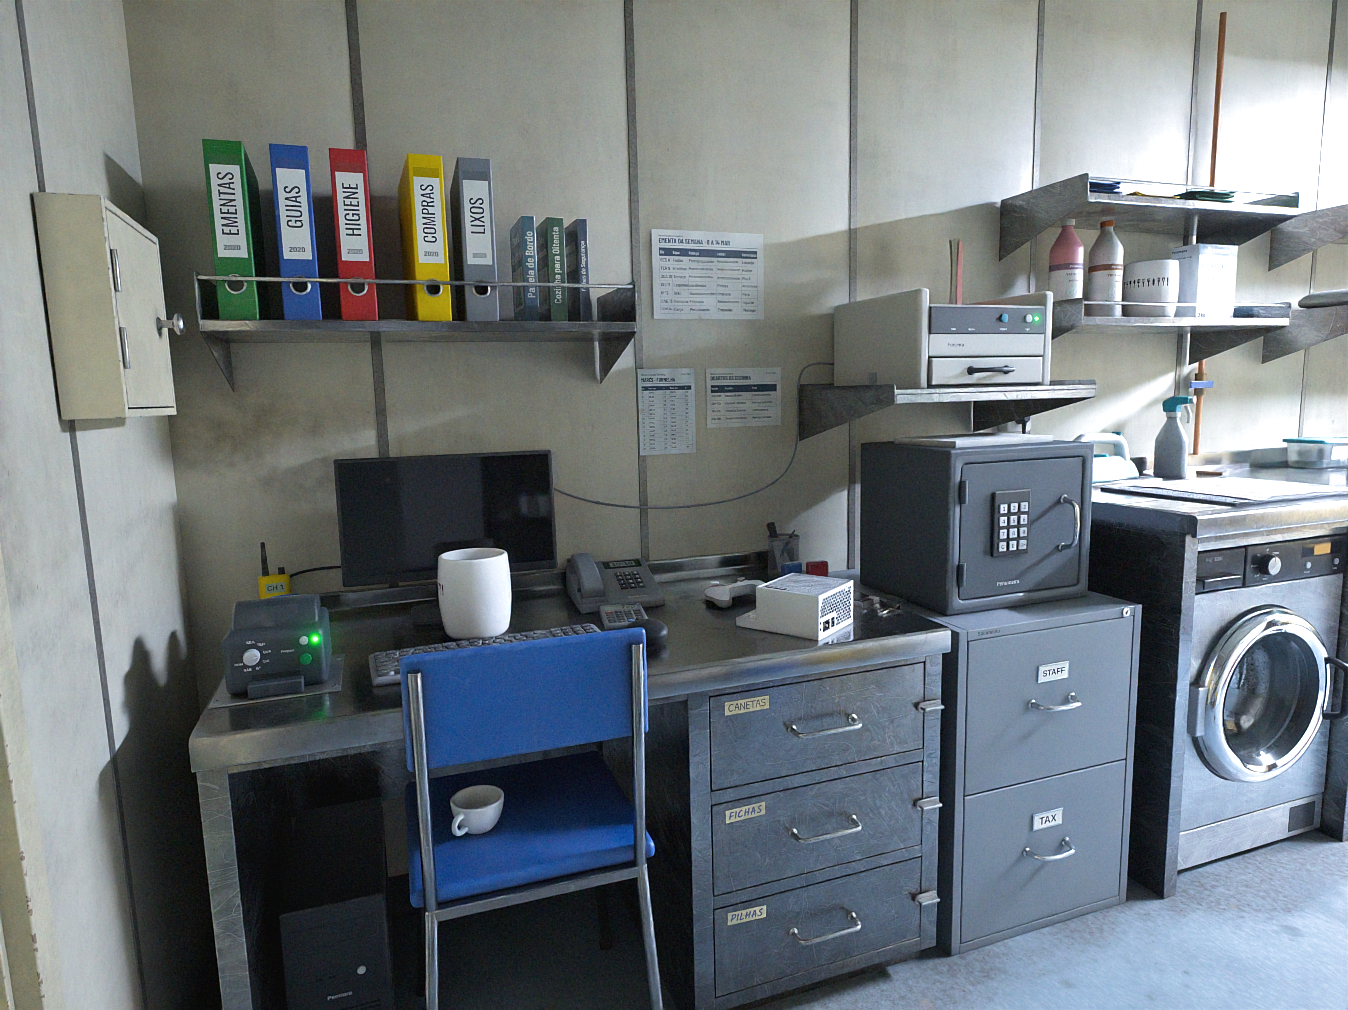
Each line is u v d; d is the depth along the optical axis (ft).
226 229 4.580
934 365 5.941
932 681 5.267
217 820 3.891
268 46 5.349
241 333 4.763
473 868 4.313
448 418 6.022
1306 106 8.659
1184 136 8.129
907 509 6.098
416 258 4.937
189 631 5.556
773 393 6.895
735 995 5.033
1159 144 8.031
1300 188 8.774
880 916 5.354
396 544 5.511
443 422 6.014
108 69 4.651
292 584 5.790
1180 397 8.009
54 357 3.488
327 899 4.618
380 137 5.642
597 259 6.260
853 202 6.946
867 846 5.247
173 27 5.160
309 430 5.709
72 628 3.509
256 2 5.297
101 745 3.751
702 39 6.337
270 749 3.858
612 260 6.301
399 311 5.818
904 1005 5.282
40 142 3.560
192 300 5.374
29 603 3.105
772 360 6.871
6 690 2.812
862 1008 5.265
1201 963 5.593
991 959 5.684
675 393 6.594
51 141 3.690
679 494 6.726
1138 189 8.007
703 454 6.757
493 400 6.118
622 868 4.448
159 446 5.143
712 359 6.683
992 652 5.516
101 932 3.581
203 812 3.866
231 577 5.651
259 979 4.288
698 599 6.039
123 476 4.373
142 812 4.264
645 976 5.606
